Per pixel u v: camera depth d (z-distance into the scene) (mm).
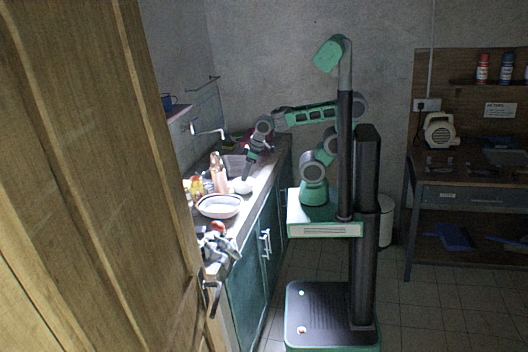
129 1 679
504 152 2042
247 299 1730
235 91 2621
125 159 634
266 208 2018
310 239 2788
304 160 1384
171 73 2010
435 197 1897
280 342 1976
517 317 1887
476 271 2252
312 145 2652
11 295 339
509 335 1797
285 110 1299
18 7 378
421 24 2034
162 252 773
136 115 695
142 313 648
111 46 609
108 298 525
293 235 1383
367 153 1263
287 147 2505
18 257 363
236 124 2761
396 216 2742
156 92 798
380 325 1994
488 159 1966
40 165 400
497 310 1944
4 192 339
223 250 1439
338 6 2128
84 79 517
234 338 1588
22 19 383
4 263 335
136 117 695
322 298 1926
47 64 428
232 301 1502
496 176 1786
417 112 2284
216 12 2370
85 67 521
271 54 2401
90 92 533
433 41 2030
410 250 2136
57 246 418
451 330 1879
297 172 2813
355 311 1670
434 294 2140
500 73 1930
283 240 2458
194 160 2299
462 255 2119
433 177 1888
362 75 2290
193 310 942
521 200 1749
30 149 383
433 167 1951
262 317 1984
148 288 685
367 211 1387
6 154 344
